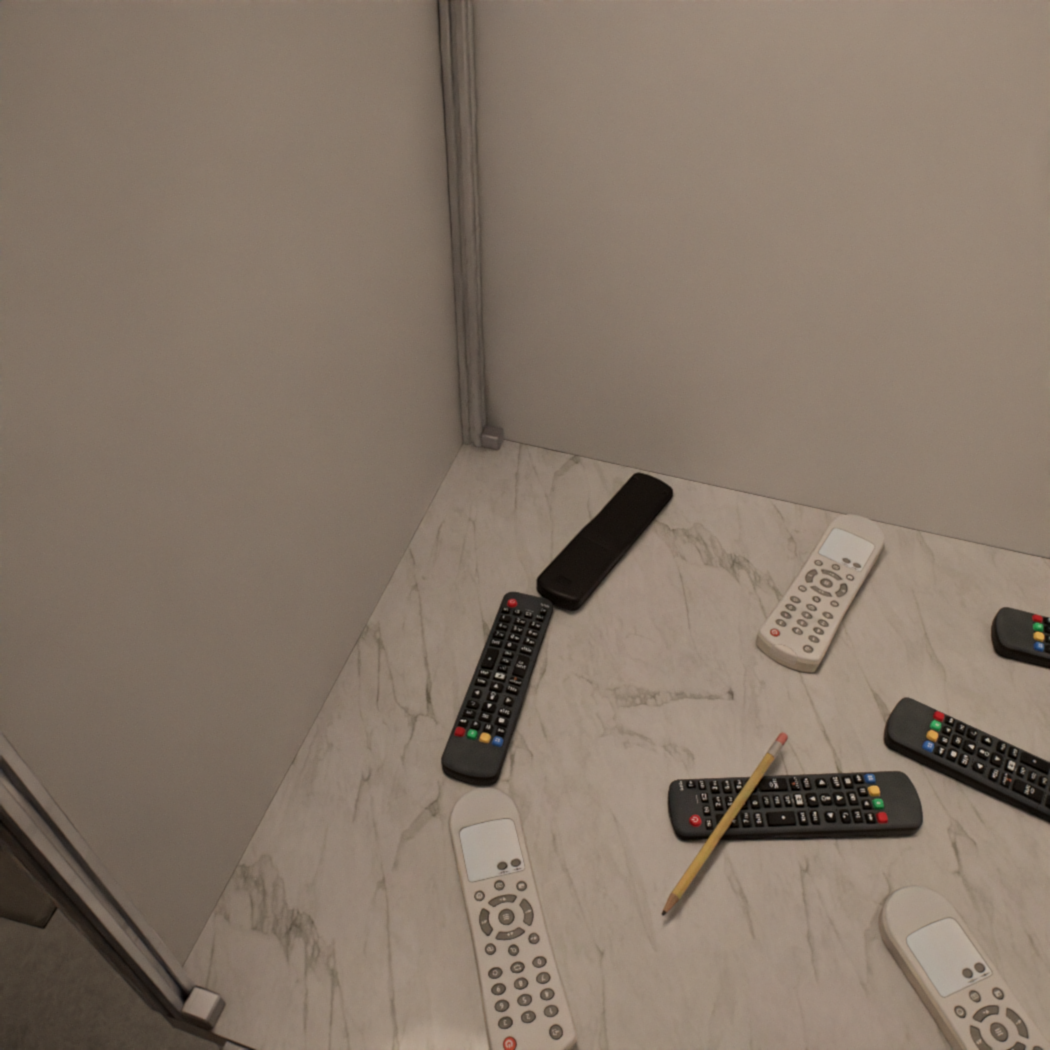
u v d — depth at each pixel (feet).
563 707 2.587
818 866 2.293
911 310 2.512
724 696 2.613
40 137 1.203
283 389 1.962
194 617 1.829
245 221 1.687
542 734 2.531
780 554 2.962
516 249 2.751
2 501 1.281
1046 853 2.319
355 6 1.891
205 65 1.483
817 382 2.757
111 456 1.478
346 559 2.509
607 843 2.328
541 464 3.231
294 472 2.098
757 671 2.668
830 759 2.485
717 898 2.239
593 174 2.515
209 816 2.087
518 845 2.252
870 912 2.220
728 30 2.170
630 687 2.631
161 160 1.434
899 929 2.126
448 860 2.298
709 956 2.152
